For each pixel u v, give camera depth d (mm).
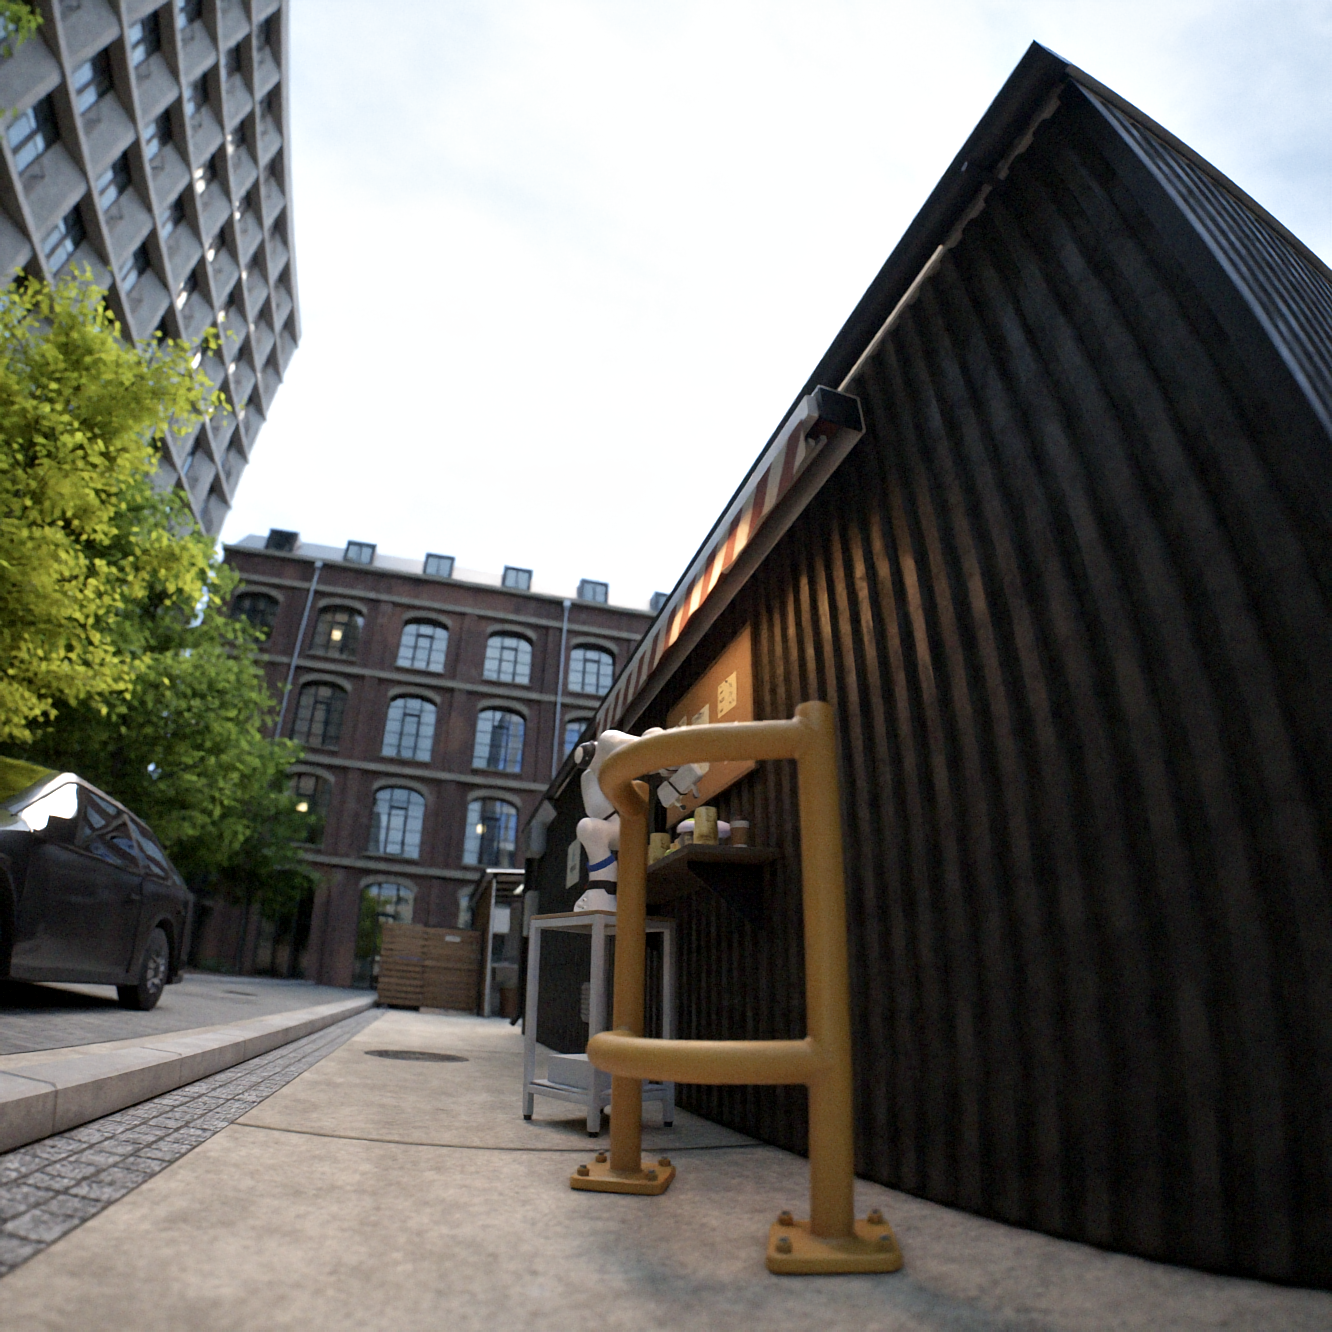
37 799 3170
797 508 2513
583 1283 945
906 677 1780
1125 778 1114
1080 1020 1078
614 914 2497
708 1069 1218
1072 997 1126
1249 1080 765
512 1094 2984
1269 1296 600
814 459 2347
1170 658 1039
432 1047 4979
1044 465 1398
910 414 1895
